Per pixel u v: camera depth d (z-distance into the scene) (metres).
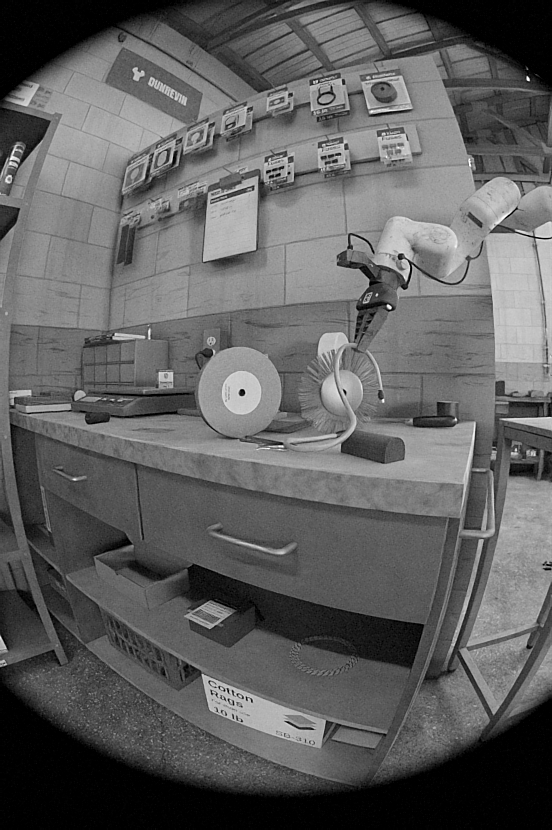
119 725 0.620
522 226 0.705
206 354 1.177
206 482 0.522
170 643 0.674
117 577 0.859
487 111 2.865
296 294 1.102
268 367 0.649
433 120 0.836
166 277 1.384
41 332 1.286
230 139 1.160
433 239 0.603
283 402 1.135
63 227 1.306
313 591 0.440
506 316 3.549
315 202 1.057
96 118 1.290
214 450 0.517
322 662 0.634
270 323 1.150
